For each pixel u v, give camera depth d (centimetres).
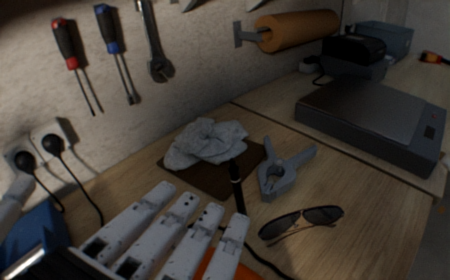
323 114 56.4
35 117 31.5
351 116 54.4
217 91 69.6
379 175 47.2
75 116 38.9
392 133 48.8
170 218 12.9
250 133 59.8
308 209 34.0
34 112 31.1
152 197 13.5
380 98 62.7
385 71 89.0
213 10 55.0
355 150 54.0
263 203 42.2
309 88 81.9
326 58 88.4
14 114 27.7
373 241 35.1
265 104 72.3
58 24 26.2
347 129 53.7
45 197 37.7
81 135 41.4
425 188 43.6
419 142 47.1
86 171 45.1
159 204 13.4
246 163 50.3
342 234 36.6
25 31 24.1
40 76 29.8
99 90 41.3
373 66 79.1
